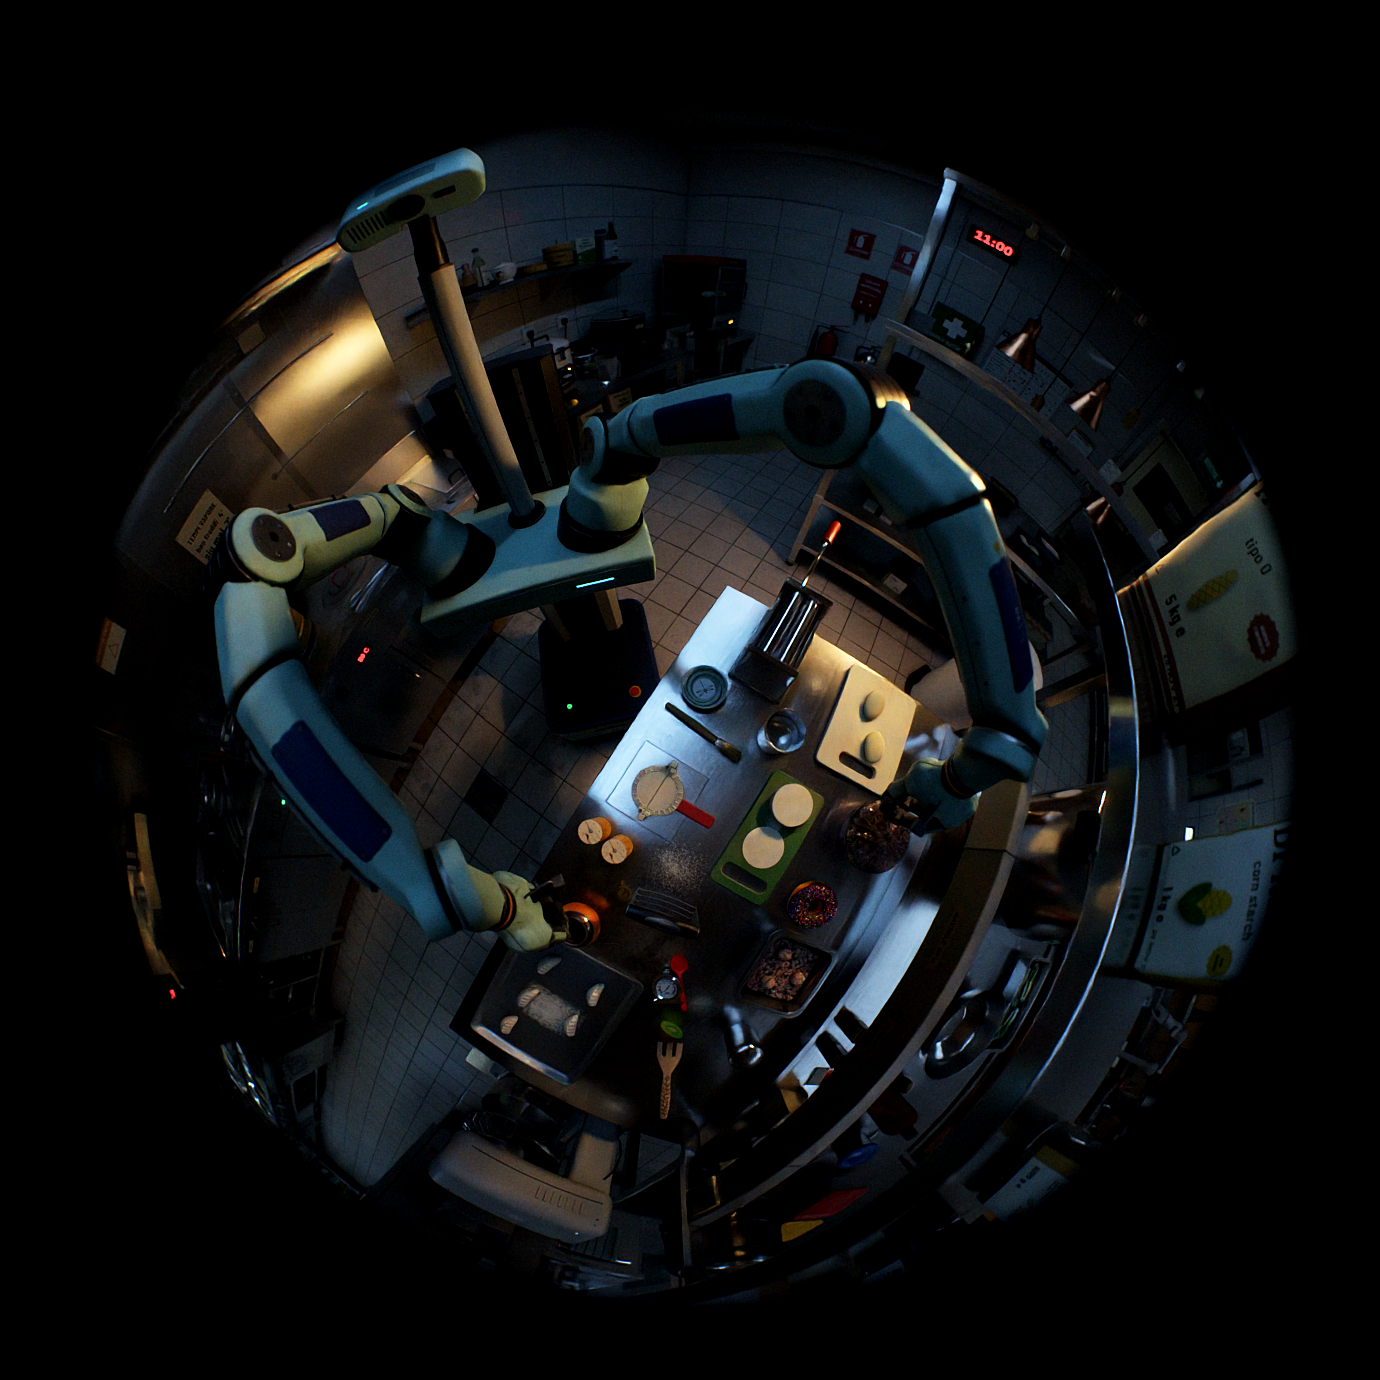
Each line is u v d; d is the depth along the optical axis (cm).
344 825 15.3
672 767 65.0
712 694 71.3
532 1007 49.9
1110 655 14.2
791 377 17.8
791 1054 46.0
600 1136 41.5
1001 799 41.4
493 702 155.0
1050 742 166.1
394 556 42.8
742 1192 15.5
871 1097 23.2
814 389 17.2
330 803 14.7
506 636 165.4
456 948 117.4
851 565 166.1
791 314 133.4
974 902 35.1
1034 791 66.1
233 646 8.6
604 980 53.8
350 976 96.4
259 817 50.7
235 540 7.3
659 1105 43.1
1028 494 147.1
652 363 124.7
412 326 48.4
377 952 107.4
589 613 121.4
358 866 16.4
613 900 59.3
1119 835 9.1
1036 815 44.8
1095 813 28.7
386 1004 96.1
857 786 68.1
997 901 32.8
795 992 51.6
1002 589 18.1
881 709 70.0
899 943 55.2
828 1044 47.6
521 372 36.9
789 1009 48.9
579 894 59.2
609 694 132.2
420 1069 82.5
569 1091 42.7
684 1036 50.6
